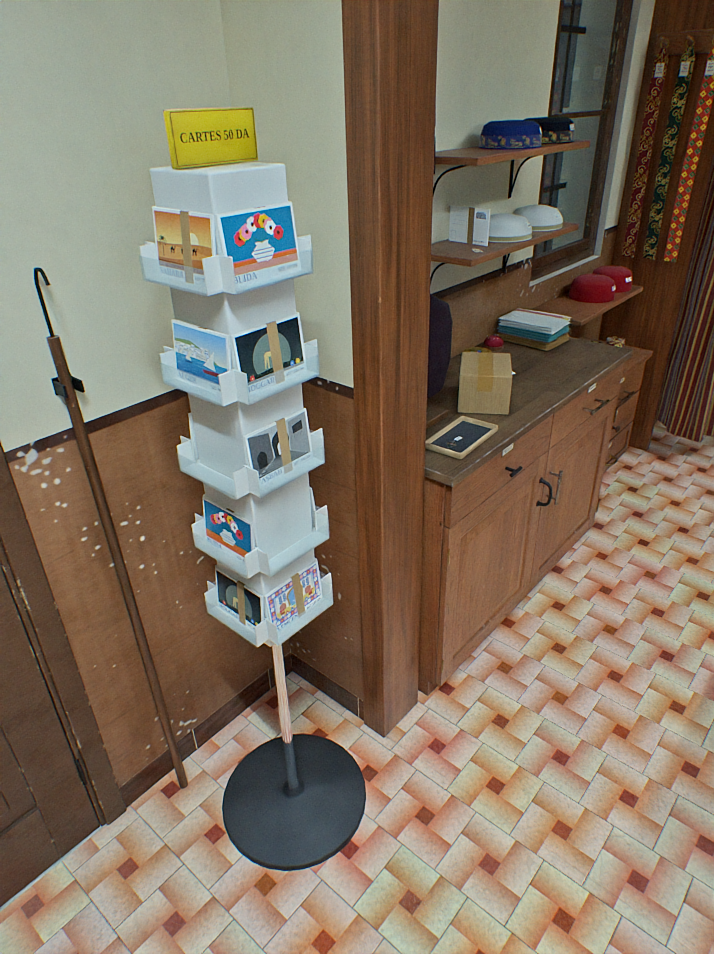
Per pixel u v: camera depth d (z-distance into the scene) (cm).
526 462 198.8
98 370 132.9
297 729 201.1
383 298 130.3
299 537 133.6
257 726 202.6
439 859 166.0
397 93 115.2
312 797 177.6
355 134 118.1
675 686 211.9
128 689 167.0
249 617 136.1
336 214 129.9
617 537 283.3
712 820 173.1
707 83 264.2
